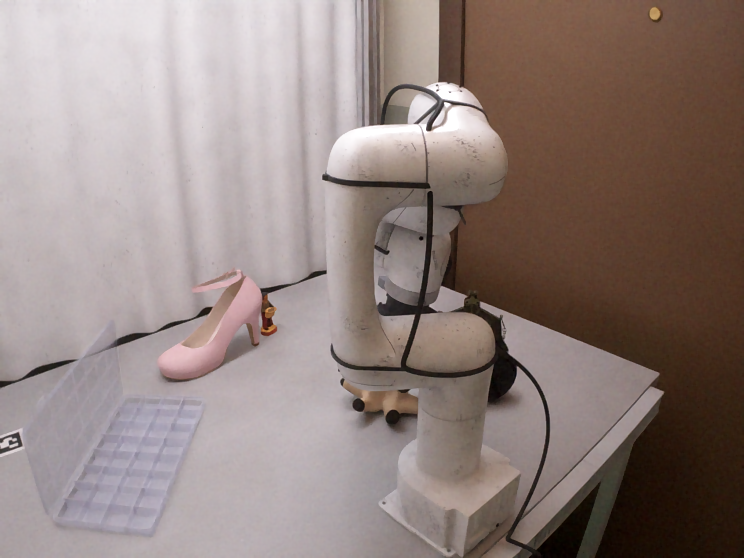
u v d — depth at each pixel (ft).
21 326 3.137
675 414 3.537
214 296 4.090
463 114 1.756
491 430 2.798
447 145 1.657
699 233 3.121
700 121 2.921
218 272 4.022
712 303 3.162
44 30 2.680
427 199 1.698
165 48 3.229
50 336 3.276
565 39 3.425
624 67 3.183
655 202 3.296
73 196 3.110
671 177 3.167
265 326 3.727
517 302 4.373
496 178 1.698
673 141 3.090
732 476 3.267
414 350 1.862
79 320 3.333
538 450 2.639
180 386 3.156
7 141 2.773
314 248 4.648
